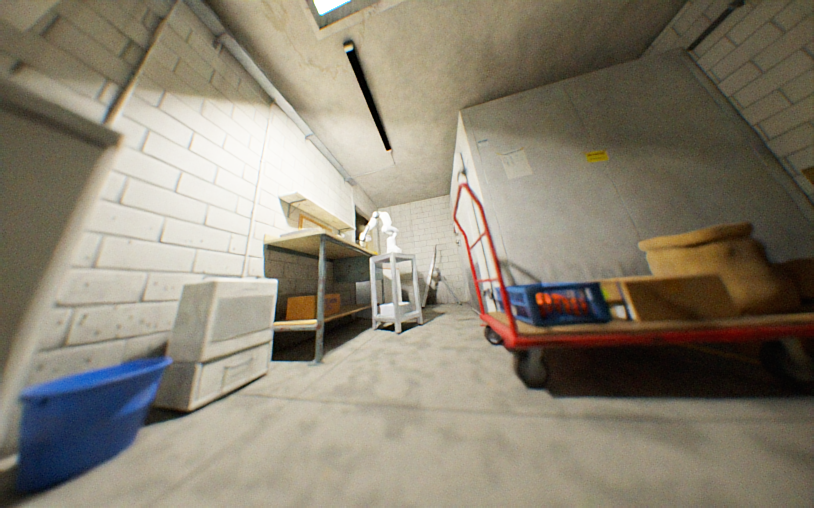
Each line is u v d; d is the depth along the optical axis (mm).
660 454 352
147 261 802
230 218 1172
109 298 691
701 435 377
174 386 680
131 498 359
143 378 519
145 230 809
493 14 1379
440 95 1962
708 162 1184
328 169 2489
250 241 1262
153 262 819
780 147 1074
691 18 1352
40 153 299
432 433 475
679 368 634
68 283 613
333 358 1107
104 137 365
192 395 649
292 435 510
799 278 746
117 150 386
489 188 1552
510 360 857
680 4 1369
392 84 1816
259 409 646
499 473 357
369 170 3100
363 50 1535
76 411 422
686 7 1366
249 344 865
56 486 389
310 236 1293
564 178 1410
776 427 365
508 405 552
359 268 2097
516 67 1750
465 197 1896
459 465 382
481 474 359
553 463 364
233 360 795
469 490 332
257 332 911
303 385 799
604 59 1728
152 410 682
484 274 1654
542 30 1490
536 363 629
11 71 563
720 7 1205
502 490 326
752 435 358
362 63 1624
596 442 397
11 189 272
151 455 469
